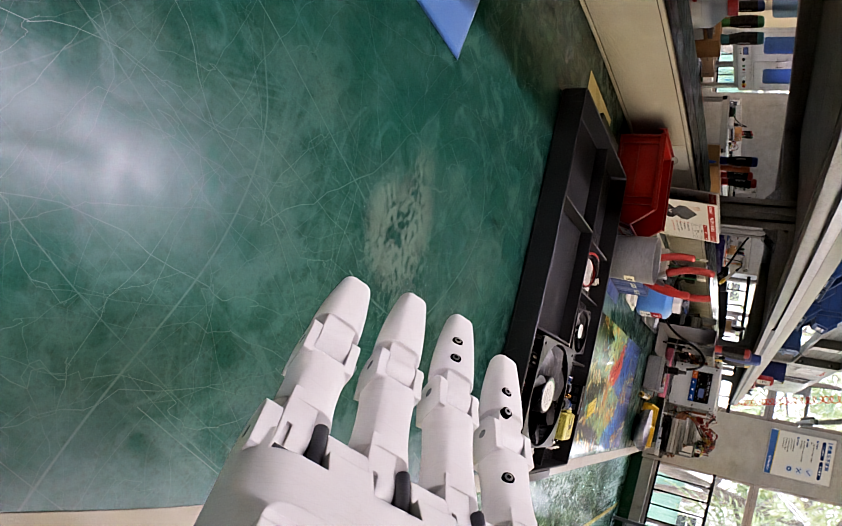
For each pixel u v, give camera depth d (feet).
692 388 5.215
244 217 0.804
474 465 0.466
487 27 1.371
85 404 0.614
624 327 3.310
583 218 2.031
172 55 0.661
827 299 4.018
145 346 0.683
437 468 0.386
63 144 0.559
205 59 0.705
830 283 2.891
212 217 0.754
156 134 0.661
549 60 1.757
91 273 0.608
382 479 0.326
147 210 0.665
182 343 0.733
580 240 2.185
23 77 0.507
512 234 1.652
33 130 0.527
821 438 17.123
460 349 0.542
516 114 1.580
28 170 0.528
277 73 0.818
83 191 0.588
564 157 1.788
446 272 1.341
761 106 21.814
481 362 1.576
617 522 20.424
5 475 0.528
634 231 2.641
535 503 10.667
